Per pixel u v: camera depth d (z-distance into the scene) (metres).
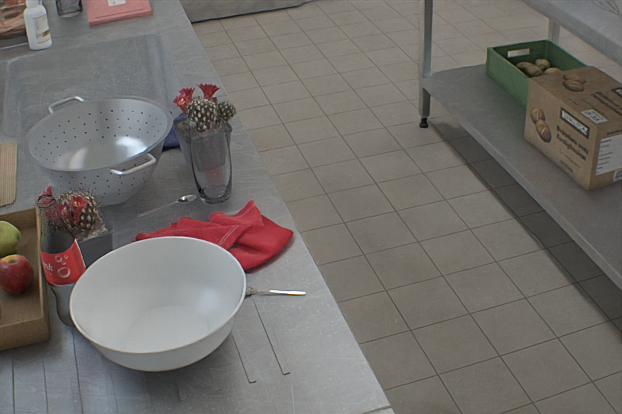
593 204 2.487
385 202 2.975
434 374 2.240
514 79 3.075
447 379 2.220
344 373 1.041
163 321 1.122
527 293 2.509
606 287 2.509
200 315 1.131
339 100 3.685
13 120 1.879
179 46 1.990
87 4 2.281
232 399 1.009
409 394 2.181
